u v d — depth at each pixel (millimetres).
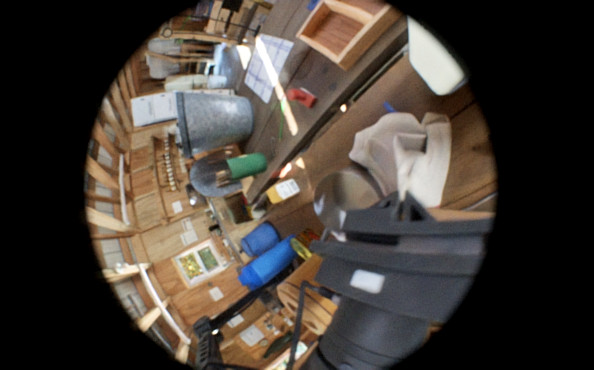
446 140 106
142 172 1645
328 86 266
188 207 1924
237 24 638
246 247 561
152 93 2174
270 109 442
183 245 1692
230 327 1399
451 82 54
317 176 358
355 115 228
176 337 773
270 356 1261
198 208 2021
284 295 189
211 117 393
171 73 2052
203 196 1870
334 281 56
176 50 1582
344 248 64
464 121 85
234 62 1655
